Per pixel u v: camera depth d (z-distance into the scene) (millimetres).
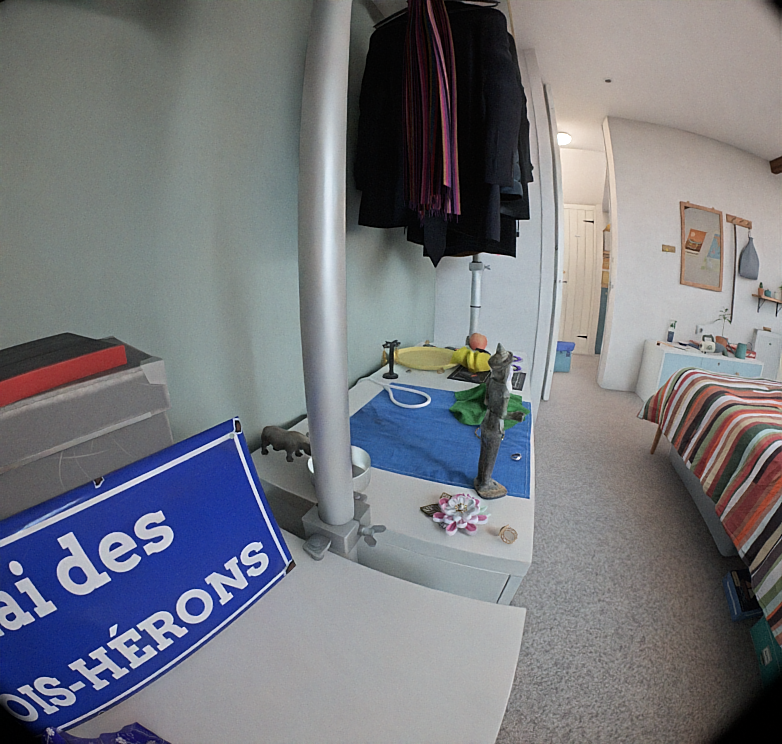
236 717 102
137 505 165
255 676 150
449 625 217
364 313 1009
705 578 419
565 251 3159
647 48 725
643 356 1979
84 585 103
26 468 97
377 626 220
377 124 728
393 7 697
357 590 266
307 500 417
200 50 313
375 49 671
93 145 230
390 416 695
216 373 503
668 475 1010
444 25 446
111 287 310
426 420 673
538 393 1662
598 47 926
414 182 553
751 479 385
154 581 154
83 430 138
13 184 144
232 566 222
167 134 330
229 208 480
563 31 909
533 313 1597
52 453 115
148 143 307
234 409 547
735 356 1334
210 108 383
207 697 113
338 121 233
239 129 453
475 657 176
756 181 1020
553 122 1567
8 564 56
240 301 540
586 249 3035
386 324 1185
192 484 211
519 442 559
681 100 996
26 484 95
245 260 537
